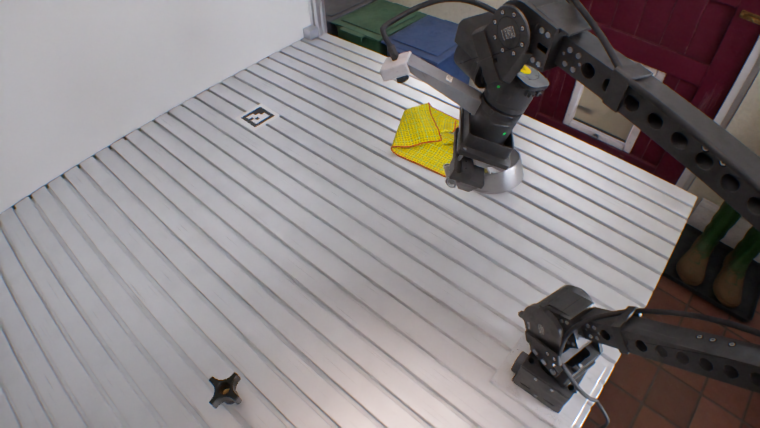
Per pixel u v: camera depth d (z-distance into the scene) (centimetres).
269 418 71.0
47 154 106.8
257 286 87.7
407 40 189.6
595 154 109.6
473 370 75.2
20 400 72.8
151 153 116.0
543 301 62.6
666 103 35.9
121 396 73.6
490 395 72.2
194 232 97.4
